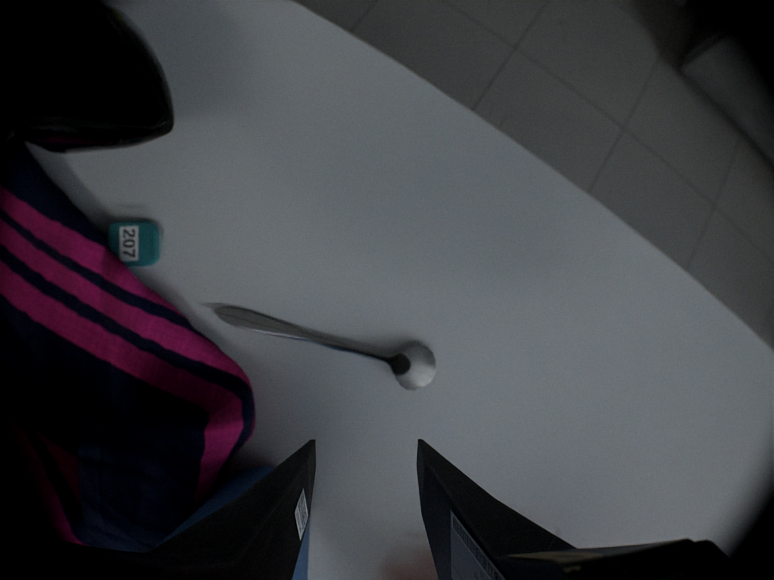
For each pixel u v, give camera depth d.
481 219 0.214
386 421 0.205
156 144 0.195
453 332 0.211
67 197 0.181
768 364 0.237
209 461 0.161
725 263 1.068
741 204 1.083
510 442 0.213
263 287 0.200
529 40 1.012
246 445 0.197
